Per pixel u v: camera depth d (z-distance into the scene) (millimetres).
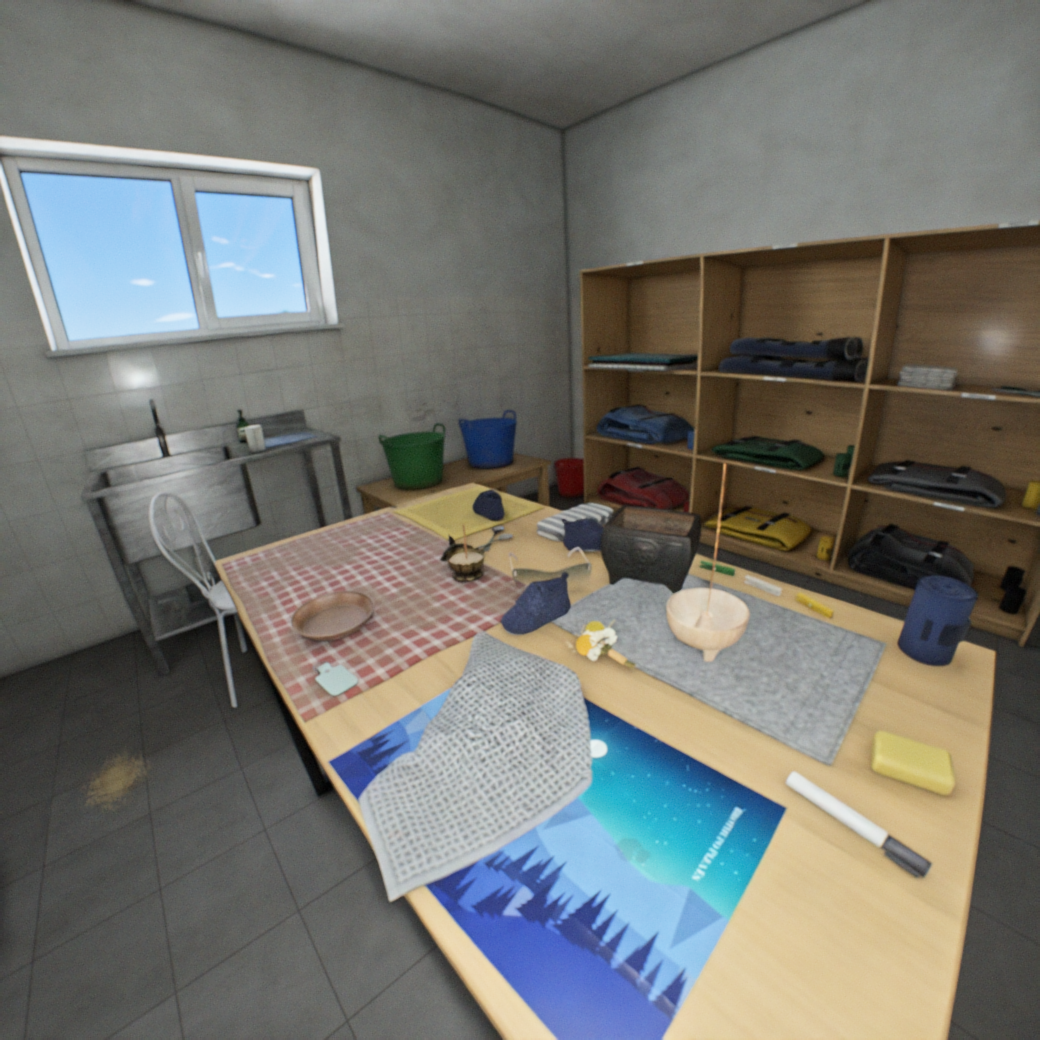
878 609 2110
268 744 1549
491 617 797
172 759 1467
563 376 3948
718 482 3080
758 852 384
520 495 3964
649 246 3076
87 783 1352
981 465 2048
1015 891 916
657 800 449
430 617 805
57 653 2009
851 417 2466
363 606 829
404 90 2427
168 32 1676
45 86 1483
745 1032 264
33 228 1701
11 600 1840
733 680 606
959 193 1797
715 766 483
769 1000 279
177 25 1687
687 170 2696
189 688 1825
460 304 3110
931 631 572
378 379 2869
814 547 2586
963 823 379
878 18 1771
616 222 3198
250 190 2218
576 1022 278
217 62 1827
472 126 2774
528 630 741
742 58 2238
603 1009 285
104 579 2096
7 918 949
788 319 2561
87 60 1539
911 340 2128
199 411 2229
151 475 2076
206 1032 780
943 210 1862
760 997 282
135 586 2203
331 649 723
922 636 582
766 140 2312
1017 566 2031
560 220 3480
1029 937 826
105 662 1986
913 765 422
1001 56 1536
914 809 400
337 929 985
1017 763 1235
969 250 1835
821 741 492
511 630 740
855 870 356
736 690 587
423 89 2496
